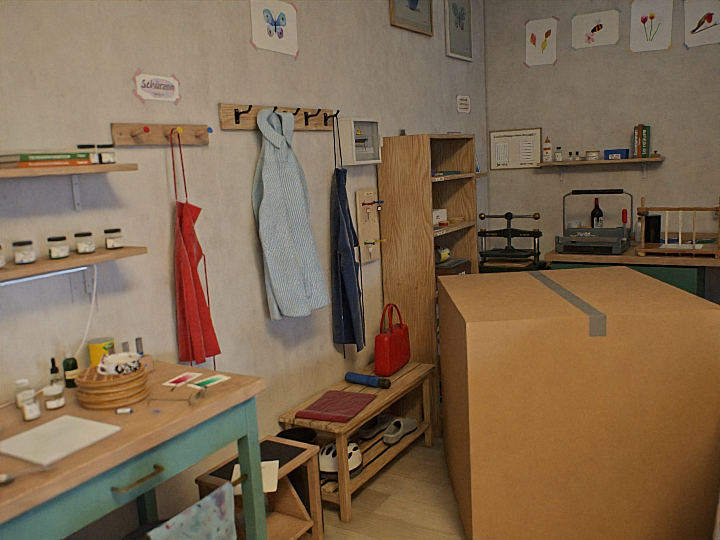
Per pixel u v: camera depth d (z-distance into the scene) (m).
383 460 3.008
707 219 4.138
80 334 1.996
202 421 1.654
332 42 3.072
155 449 1.560
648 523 2.386
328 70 3.054
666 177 4.219
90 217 2.009
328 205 3.098
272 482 2.095
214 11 2.419
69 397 1.785
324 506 2.880
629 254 3.813
